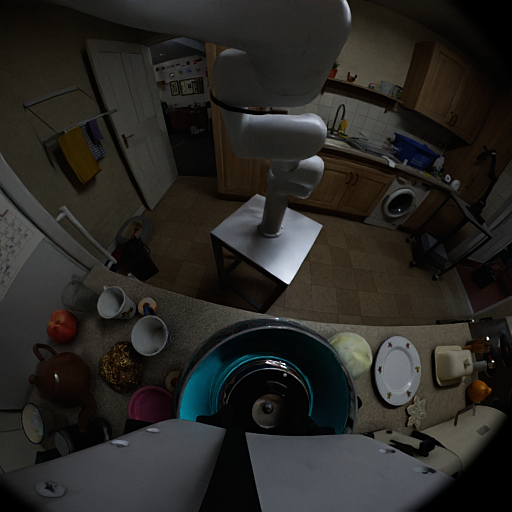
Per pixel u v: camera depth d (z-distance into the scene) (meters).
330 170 1.337
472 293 0.764
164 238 1.718
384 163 1.031
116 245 1.671
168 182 2.333
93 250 1.372
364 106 1.081
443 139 0.805
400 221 1.450
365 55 0.689
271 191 0.532
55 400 0.138
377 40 0.518
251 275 1.384
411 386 0.161
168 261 1.522
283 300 1.217
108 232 1.542
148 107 1.490
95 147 1.077
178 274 1.426
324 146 1.152
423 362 0.190
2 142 0.405
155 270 1.405
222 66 0.130
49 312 0.306
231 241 0.697
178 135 4.558
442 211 1.034
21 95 0.387
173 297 0.390
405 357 0.214
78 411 0.185
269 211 0.607
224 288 1.320
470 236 0.790
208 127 4.658
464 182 0.680
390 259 1.337
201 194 2.212
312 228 0.721
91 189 1.235
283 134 0.213
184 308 0.371
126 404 0.221
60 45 0.408
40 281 0.285
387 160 1.009
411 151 0.895
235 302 1.237
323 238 1.596
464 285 0.876
